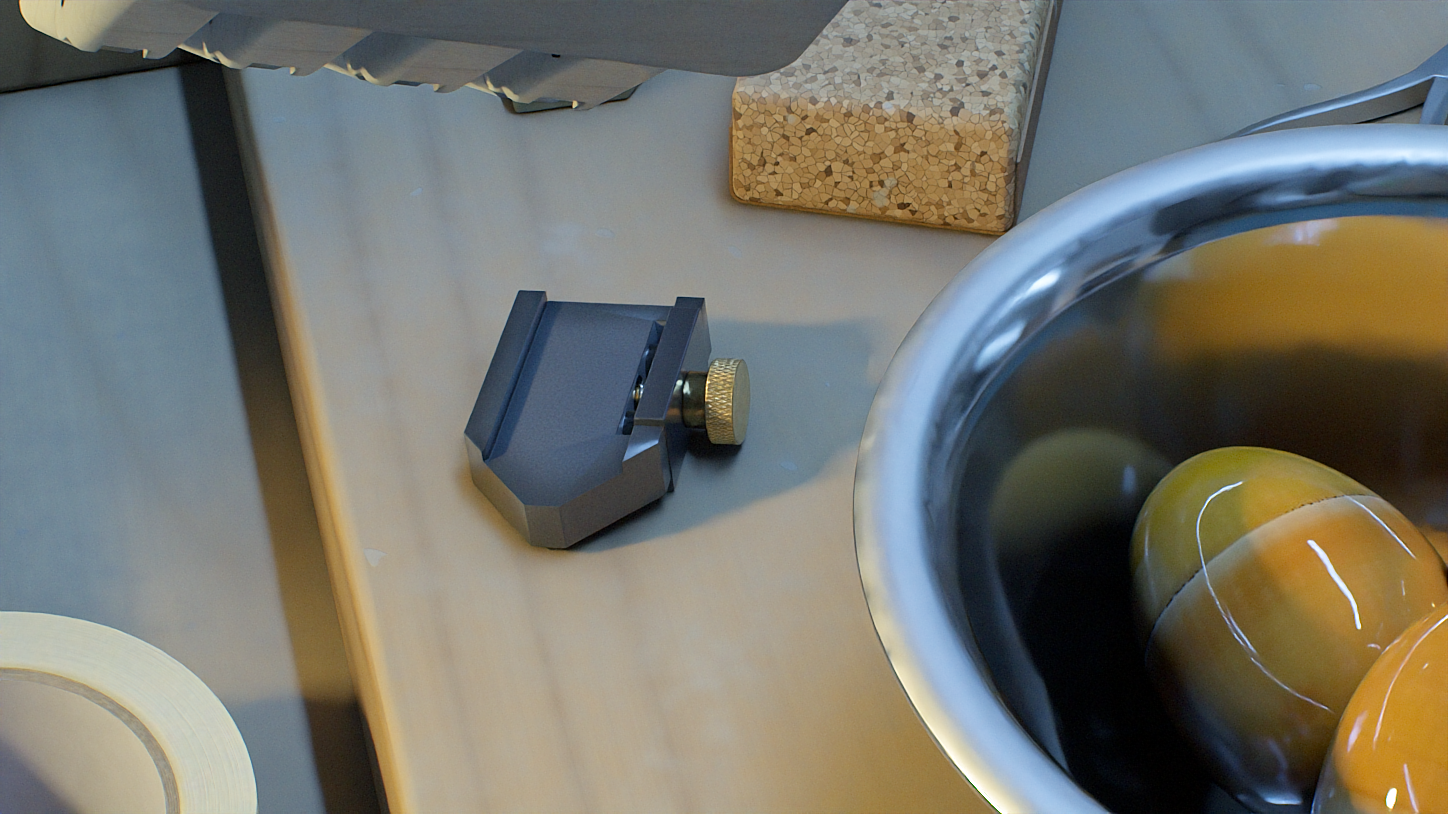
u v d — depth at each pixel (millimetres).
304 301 745
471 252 756
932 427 598
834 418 716
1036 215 640
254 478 772
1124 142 784
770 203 767
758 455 708
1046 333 628
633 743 649
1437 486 668
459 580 682
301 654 732
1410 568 604
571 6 405
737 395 700
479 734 651
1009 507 620
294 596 745
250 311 815
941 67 755
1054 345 630
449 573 683
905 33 764
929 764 645
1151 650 620
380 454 709
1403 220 654
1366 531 606
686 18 410
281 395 793
